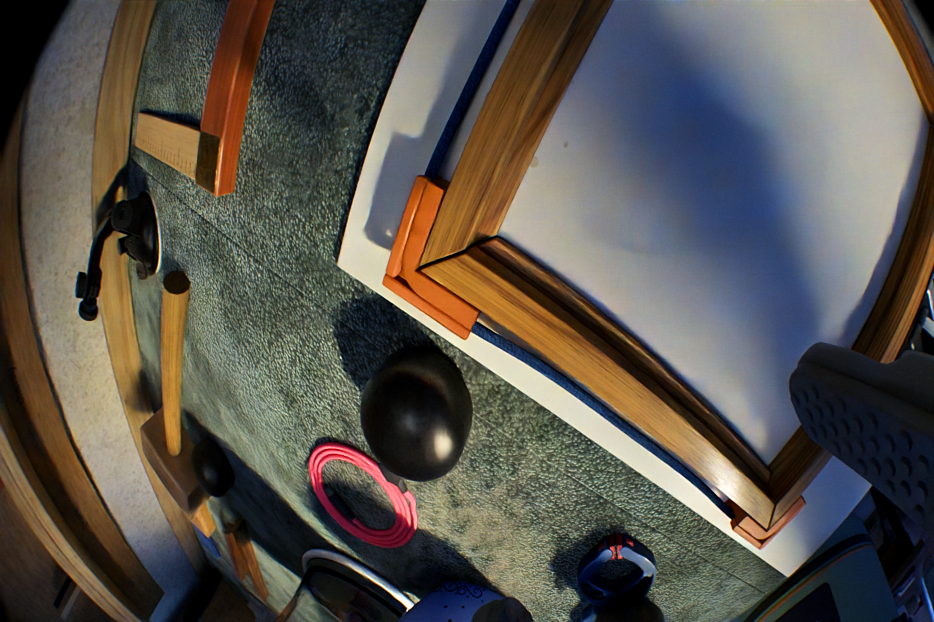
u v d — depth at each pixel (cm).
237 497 32.3
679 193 11.0
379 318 17.1
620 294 13.4
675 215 11.4
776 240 10.4
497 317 12.9
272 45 10.9
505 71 8.9
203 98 12.3
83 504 18.4
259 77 11.8
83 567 13.7
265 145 13.7
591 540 21.1
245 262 17.3
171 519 41.8
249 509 32.5
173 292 17.4
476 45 10.1
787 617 29.1
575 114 10.7
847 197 7.9
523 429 18.2
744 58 7.5
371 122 12.6
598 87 10.0
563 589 24.3
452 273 12.5
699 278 12.2
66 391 15.1
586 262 13.2
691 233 11.5
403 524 23.9
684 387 13.8
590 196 12.0
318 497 25.4
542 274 13.1
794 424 13.6
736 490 14.0
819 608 24.6
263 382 21.5
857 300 9.6
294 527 30.4
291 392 21.1
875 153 6.0
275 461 25.6
